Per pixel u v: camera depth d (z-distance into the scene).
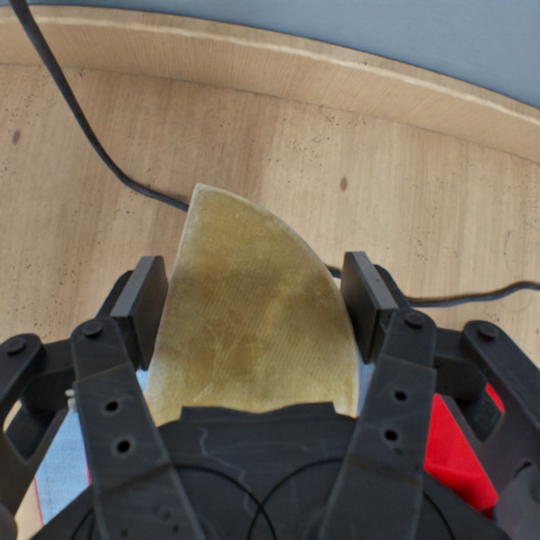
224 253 0.115
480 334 0.081
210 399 0.105
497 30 0.169
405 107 0.250
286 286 0.112
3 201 0.235
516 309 0.284
